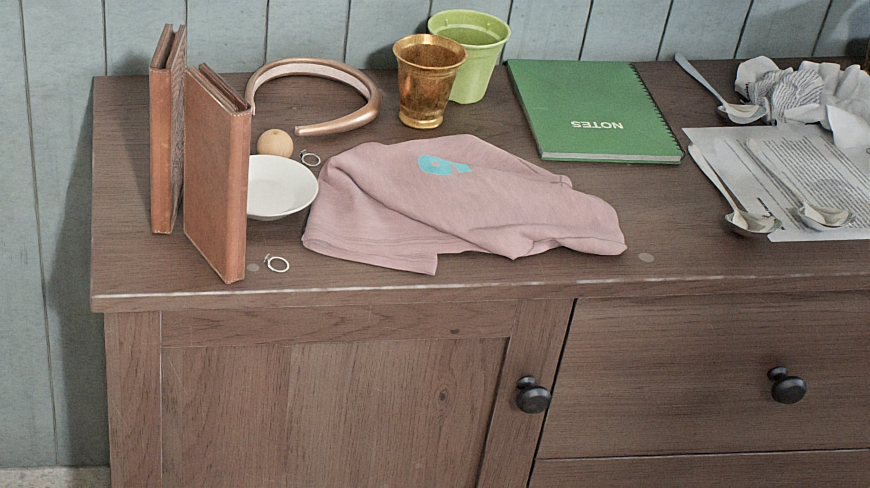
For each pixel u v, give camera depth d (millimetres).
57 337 1660
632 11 1392
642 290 1078
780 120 1296
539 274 1079
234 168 998
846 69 1323
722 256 1098
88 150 1480
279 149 1213
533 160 1239
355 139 1279
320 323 1105
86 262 1583
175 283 1075
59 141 1471
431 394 1175
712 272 1078
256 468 1229
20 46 1392
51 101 1437
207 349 1130
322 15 1381
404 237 1120
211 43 1398
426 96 1262
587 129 1268
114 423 1172
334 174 1183
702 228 1135
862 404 1192
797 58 1421
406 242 1112
